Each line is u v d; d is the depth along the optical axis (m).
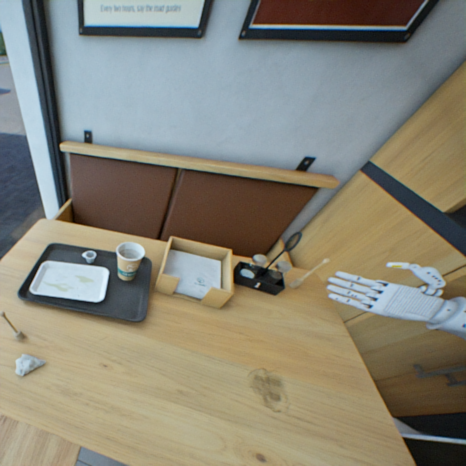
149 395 0.393
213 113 0.719
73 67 0.744
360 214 0.657
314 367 0.435
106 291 0.552
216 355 0.447
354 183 0.711
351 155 0.691
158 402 0.386
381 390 0.782
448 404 0.721
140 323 0.495
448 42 0.495
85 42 0.686
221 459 0.334
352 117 0.628
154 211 1.001
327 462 0.335
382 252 0.563
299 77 0.603
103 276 0.586
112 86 0.750
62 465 0.543
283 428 0.364
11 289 0.555
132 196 0.984
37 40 0.687
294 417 0.375
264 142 0.735
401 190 0.560
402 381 0.706
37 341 0.460
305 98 0.629
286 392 0.402
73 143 0.912
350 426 0.368
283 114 0.669
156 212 1.001
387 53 0.530
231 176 0.809
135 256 0.566
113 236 0.718
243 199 0.848
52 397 0.388
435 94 0.545
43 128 0.935
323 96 0.615
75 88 0.788
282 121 0.681
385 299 0.454
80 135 0.908
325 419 0.374
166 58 0.657
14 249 0.662
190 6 0.564
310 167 0.747
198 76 0.664
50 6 0.651
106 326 0.488
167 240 1.087
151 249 0.677
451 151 0.480
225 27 0.578
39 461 0.547
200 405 0.384
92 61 0.716
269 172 0.743
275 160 0.763
